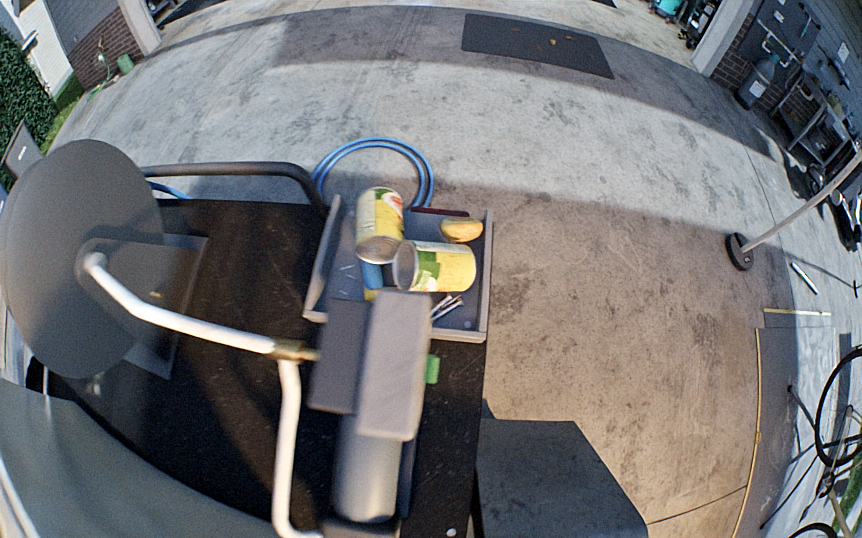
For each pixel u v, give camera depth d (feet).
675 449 2.799
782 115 5.206
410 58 5.123
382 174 4.067
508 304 3.461
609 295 3.526
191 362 1.504
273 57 5.259
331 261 1.757
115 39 4.847
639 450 2.829
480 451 1.563
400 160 4.161
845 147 3.861
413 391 0.546
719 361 3.194
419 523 1.264
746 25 3.729
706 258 3.770
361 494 1.038
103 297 0.968
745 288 3.607
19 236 0.393
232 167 1.428
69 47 3.315
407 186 4.001
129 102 5.139
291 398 1.042
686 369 3.174
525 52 5.341
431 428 1.457
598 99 4.907
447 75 4.928
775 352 3.187
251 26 6.011
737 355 3.214
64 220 0.716
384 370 0.558
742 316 3.433
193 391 1.441
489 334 3.333
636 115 4.830
